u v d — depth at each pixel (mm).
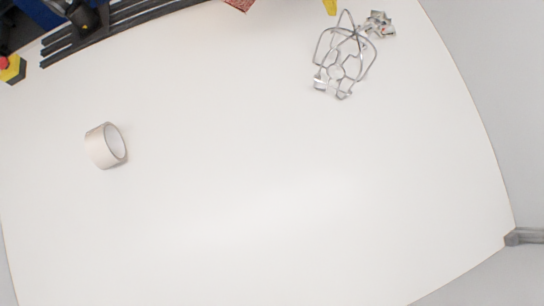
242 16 626
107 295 491
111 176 546
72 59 612
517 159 479
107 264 506
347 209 530
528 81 398
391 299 488
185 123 569
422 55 604
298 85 585
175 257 511
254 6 633
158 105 579
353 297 492
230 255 513
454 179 539
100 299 489
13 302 463
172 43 612
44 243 512
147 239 519
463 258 501
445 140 558
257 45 607
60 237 516
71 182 543
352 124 566
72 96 589
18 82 604
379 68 595
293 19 623
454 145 555
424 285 492
